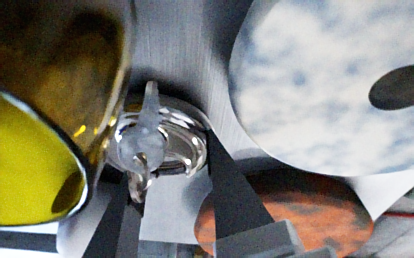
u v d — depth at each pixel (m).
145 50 0.151
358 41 0.111
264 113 0.141
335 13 0.104
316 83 0.127
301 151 0.161
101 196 0.215
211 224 0.232
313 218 0.217
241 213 0.123
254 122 0.146
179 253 2.901
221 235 0.120
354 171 0.172
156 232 0.317
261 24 0.109
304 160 0.167
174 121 0.162
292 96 0.133
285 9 0.104
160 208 0.276
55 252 0.576
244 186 0.132
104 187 0.223
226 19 0.137
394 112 0.137
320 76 0.124
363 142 0.153
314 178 0.215
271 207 0.208
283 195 0.204
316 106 0.136
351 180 0.229
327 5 0.102
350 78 0.124
